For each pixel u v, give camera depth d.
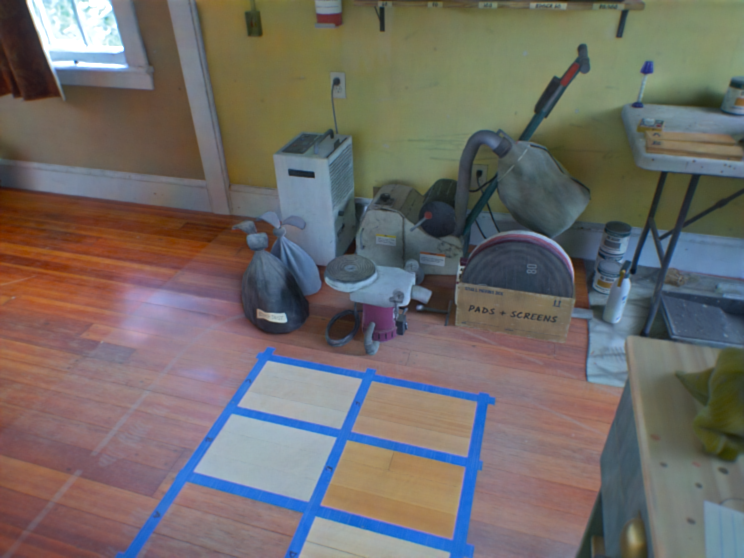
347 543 1.396
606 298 2.266
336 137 2.385
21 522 1.466
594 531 1.077
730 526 0.574
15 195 3.295
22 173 3.301
